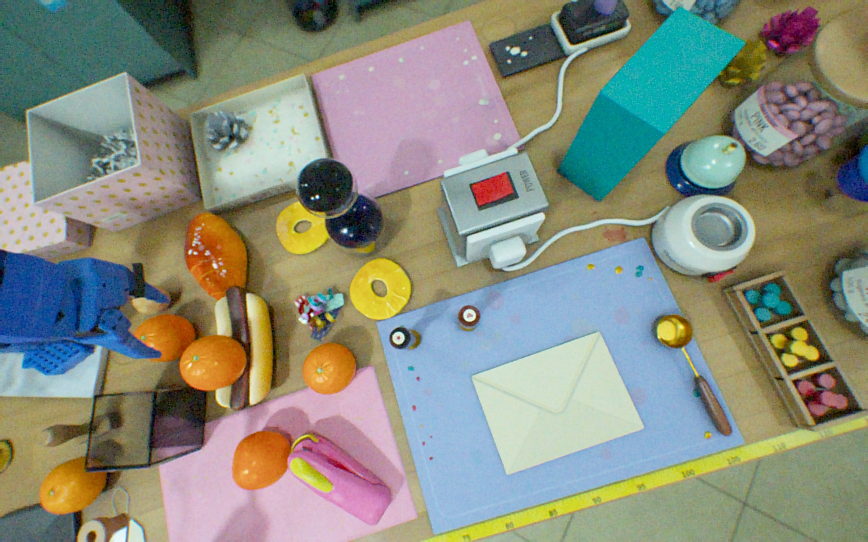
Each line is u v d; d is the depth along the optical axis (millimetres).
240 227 493
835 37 329
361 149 495
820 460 1106
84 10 1300
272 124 522
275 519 406
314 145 506
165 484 428
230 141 513
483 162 371
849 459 1099
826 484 1091
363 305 442
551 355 406
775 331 385
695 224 375
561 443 385
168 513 420
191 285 482
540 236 444
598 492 377
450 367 418
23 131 1757
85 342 311
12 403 473
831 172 423
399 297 438
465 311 343
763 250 412
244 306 421
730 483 1119
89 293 288
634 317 408
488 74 499
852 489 1082
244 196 477
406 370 423
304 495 408
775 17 457
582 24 461
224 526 410
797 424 366
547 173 461
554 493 378
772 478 1110
